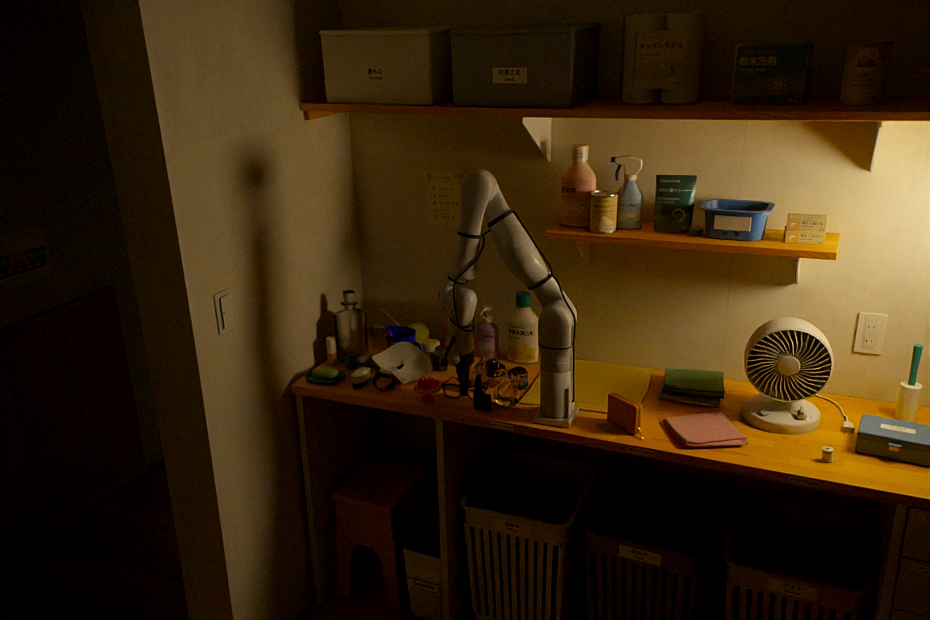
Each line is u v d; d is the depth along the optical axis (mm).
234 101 2375
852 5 2226
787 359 2312
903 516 2112
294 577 2966
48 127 3290
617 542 2538
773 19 2306
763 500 2717
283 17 2532
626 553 2538
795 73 2164
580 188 2537
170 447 2521
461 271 2354
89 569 3319
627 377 2713
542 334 2357
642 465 2917
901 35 2207
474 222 2307
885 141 2298
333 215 2900
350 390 2697
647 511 2885
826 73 2299
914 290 2392
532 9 2549
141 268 2322
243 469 2616
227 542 2579
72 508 3614
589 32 2374
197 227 2297
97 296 3572
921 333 2423
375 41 2492
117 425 3777
